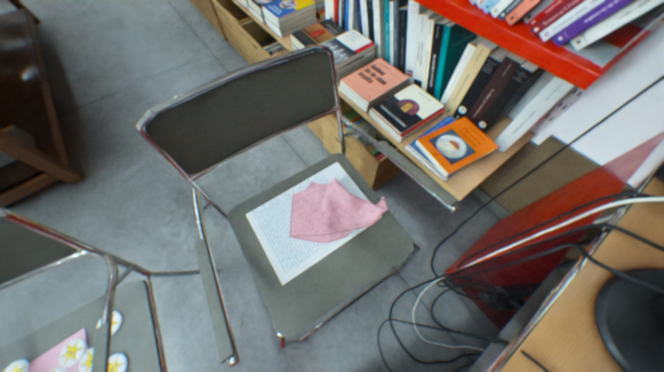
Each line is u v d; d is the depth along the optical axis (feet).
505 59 2.050
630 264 1.092
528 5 1.610
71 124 4.953
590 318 0.994
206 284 1.412
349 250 2.121
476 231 3.665
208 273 1.454
